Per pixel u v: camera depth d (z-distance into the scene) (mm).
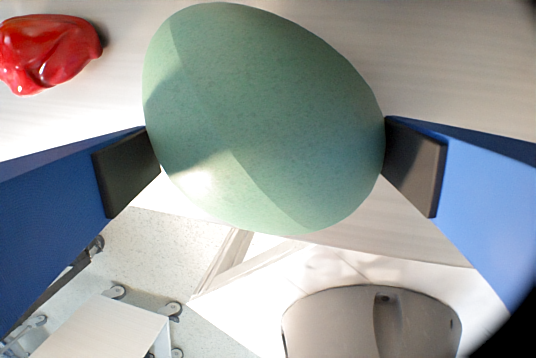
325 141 56
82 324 1326
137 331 1319
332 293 353
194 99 59
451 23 84
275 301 399
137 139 78
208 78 58
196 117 59
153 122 69
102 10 118
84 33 115
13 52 108
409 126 66
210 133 58
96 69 129
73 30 112
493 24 80
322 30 97
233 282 411
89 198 59
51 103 144
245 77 57
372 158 62
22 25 109
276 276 382
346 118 57
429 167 54
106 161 63
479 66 86
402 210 110
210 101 58
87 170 59
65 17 113
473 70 87
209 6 70
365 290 337
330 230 123
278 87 56
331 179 58
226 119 56
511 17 77
